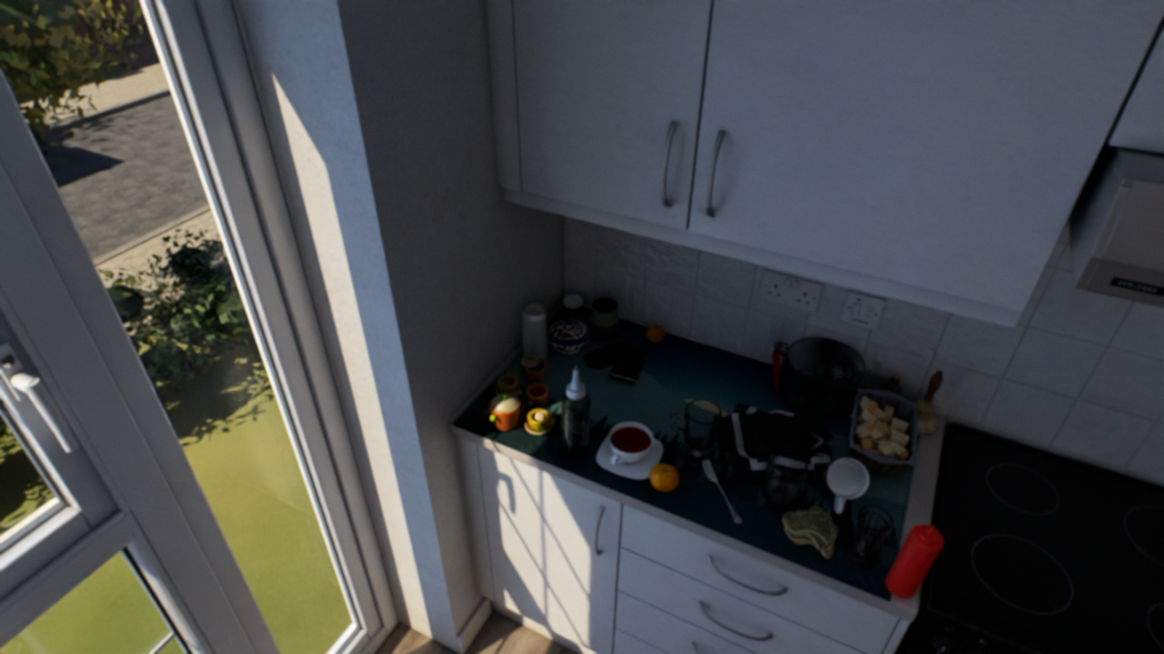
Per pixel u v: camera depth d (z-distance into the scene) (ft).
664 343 6.456
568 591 6.287
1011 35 3.316
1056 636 4.238
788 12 3.715
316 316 5.038
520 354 6.325
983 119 3.555
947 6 3.373
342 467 5.803
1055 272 4.737
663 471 5.005
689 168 4.468
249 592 5.279
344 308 4.849
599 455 5.279
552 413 5.635
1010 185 3.657
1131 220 3.136
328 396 5.397
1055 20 3.209
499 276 5.716
